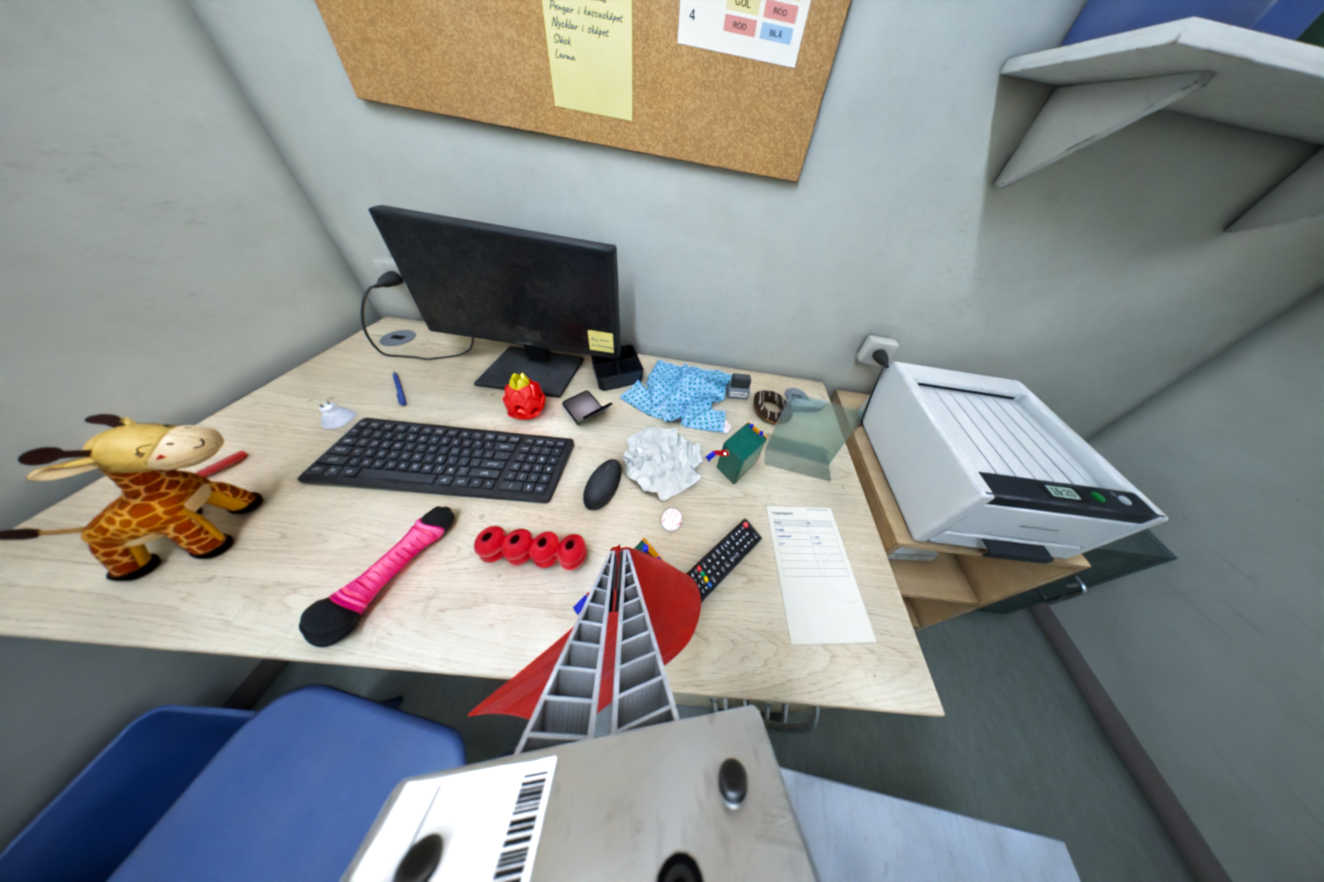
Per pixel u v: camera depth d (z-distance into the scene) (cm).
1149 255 70.4
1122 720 93.1
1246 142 57.1
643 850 5.2
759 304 83.1
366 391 69.7
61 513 45.4
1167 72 39.3
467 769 6.1
